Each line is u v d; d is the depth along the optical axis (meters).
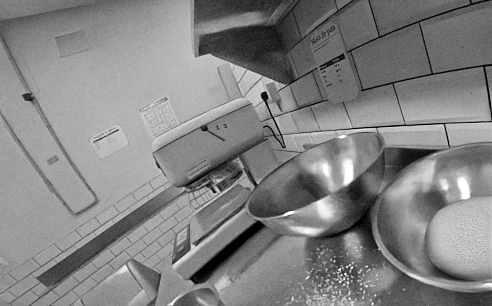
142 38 0.872
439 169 0.344
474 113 0.370
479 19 0.281
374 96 0.476
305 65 0.558
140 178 0.974
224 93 1.663
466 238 0.241
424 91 0.400
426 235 0.282
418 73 0.388
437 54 0.347
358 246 0.315
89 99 0.576
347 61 0.459
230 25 0.436
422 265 0.223
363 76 0.462
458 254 0.226
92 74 0.570
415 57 0.372
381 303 0.216
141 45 0.878
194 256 0.280
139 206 0.944
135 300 0.368
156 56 1.017
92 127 0.614
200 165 0.633
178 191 1.267
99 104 0.650
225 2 0.321
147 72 0.972
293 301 0.230
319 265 0.289
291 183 0.443
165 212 1.150
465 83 0.350
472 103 0.362
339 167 0.508
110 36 0.634
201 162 0.637
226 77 1.587
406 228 0.277
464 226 0.260
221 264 0.314
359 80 0.480
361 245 0.315
